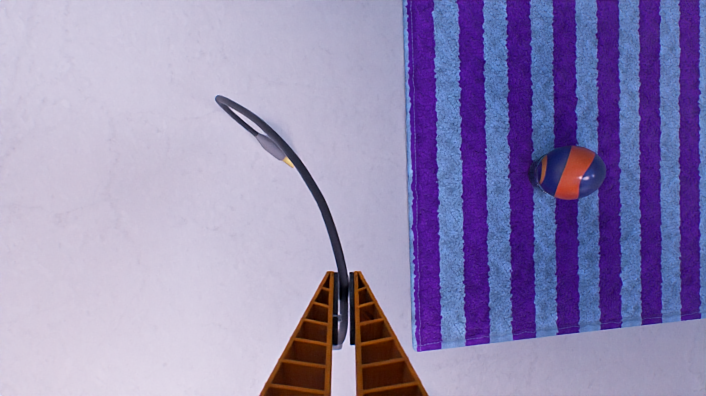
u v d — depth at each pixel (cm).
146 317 31.9
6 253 29.9
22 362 30.3
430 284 36.3
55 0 30.1
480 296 37.3
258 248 33.5
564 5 38.2
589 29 38.8
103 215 31.1
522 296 38.2
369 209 35.4
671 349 42.3
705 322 43.1
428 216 36.0
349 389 35.4
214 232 32.8
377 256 35.6
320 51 34.1
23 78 29.8
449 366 37.3
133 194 31.5
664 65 40.7
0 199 29.7
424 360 36.8
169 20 31.7
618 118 39.8
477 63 36.6
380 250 35.7
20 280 30.1
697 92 41.6
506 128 37.4
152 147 31.7
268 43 33.2
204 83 32.3
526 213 38.0
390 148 35.6
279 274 33.9
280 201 33.8
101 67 30.8
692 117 41.5
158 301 32.1
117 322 31.5
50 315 30.6
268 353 33.9
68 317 30.8
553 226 38.6
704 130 41.9
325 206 17.2
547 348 39.4
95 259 31.1
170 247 32.1
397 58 35.5
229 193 32.9
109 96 31.0
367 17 34.9
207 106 32.4
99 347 31.3
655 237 41.0
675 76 41.0
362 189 35.2
